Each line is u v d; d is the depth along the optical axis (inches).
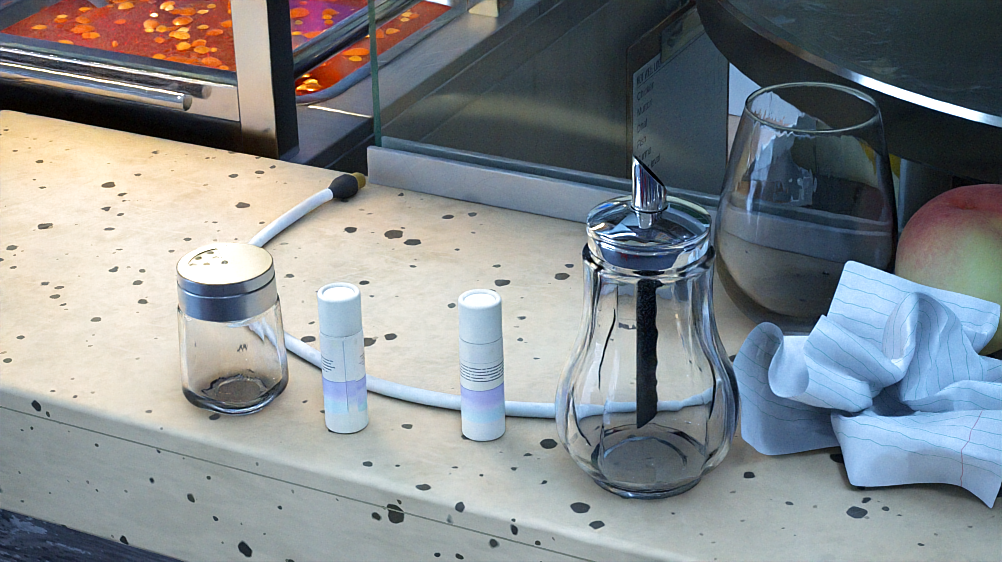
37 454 39.79
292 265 43.78
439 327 41.16
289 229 45.37
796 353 36.95
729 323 41.04
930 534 34.28
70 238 45.21
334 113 52.90
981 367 37.16
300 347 40.02
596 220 33.95
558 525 34.81
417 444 37.20
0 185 47.85
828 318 35.94
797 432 37.01
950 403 36.44
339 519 36.89
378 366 39.80
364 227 45.38
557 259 43.76
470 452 36.92
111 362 40.16
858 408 35.98
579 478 36.07
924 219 39.05
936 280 38.36
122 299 42.55
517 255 43.97
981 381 36.46
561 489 35.77
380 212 46.06
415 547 36.34
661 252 33.32
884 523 34.60
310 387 39.13
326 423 37.73
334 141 51.28
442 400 38.17
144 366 39.99
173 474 38.32
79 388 39.28
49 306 42.34
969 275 38.08
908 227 39.43
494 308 36.14
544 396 38.63
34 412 39.34
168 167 48.56
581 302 41.98
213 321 37.18
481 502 35.45
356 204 46.47
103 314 41.97
